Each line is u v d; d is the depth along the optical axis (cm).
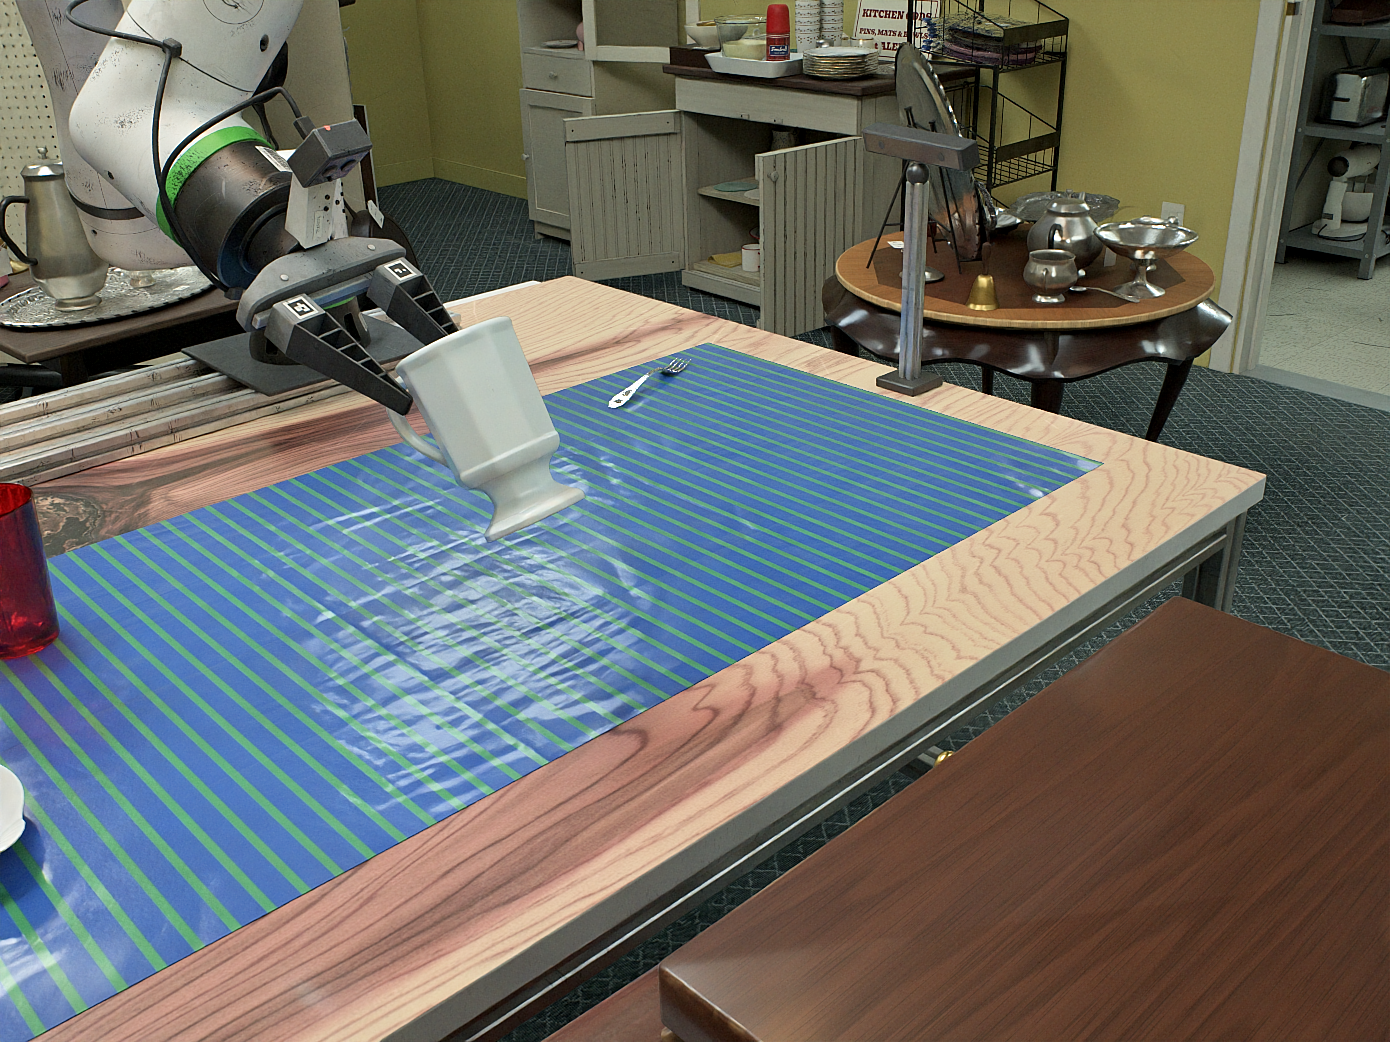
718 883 93.4
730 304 459.5
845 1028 43.7
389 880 85.5
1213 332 252.7
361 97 638.8
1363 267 466.0
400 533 131.3
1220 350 383.4
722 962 46.6
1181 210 379.6
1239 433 343.4
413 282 100.9
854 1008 44.5
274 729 101.2
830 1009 44.5
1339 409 356.6
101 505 139.7
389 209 612.4
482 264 517.8
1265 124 352.9
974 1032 43.4
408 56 648.4
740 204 479.1
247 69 97.6
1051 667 245.3
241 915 82.7
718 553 125.5
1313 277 471.3
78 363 213.7
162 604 119.5
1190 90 366.7
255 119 347.0
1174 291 252.2
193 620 116.7
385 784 94.6
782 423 154.8
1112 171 392.7
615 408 160.2
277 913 83.0
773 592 118.4
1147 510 131.5
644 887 86.0
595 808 91.6
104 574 125.2
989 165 377.5
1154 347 241.3
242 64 96.9
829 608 115.5
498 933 80.9
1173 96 371.0
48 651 112.6
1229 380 378.9
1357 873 49.7
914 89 256.4
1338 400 362.6
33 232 211.6
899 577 120.4
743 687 104.8
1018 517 130.9
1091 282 259.1
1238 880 49.6
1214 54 358.4
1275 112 351.0
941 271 269.0
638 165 451.8
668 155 453.8
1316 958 45.9
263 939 80.9
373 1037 73.7
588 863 86.5
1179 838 51.8
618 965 180.8
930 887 49.7
